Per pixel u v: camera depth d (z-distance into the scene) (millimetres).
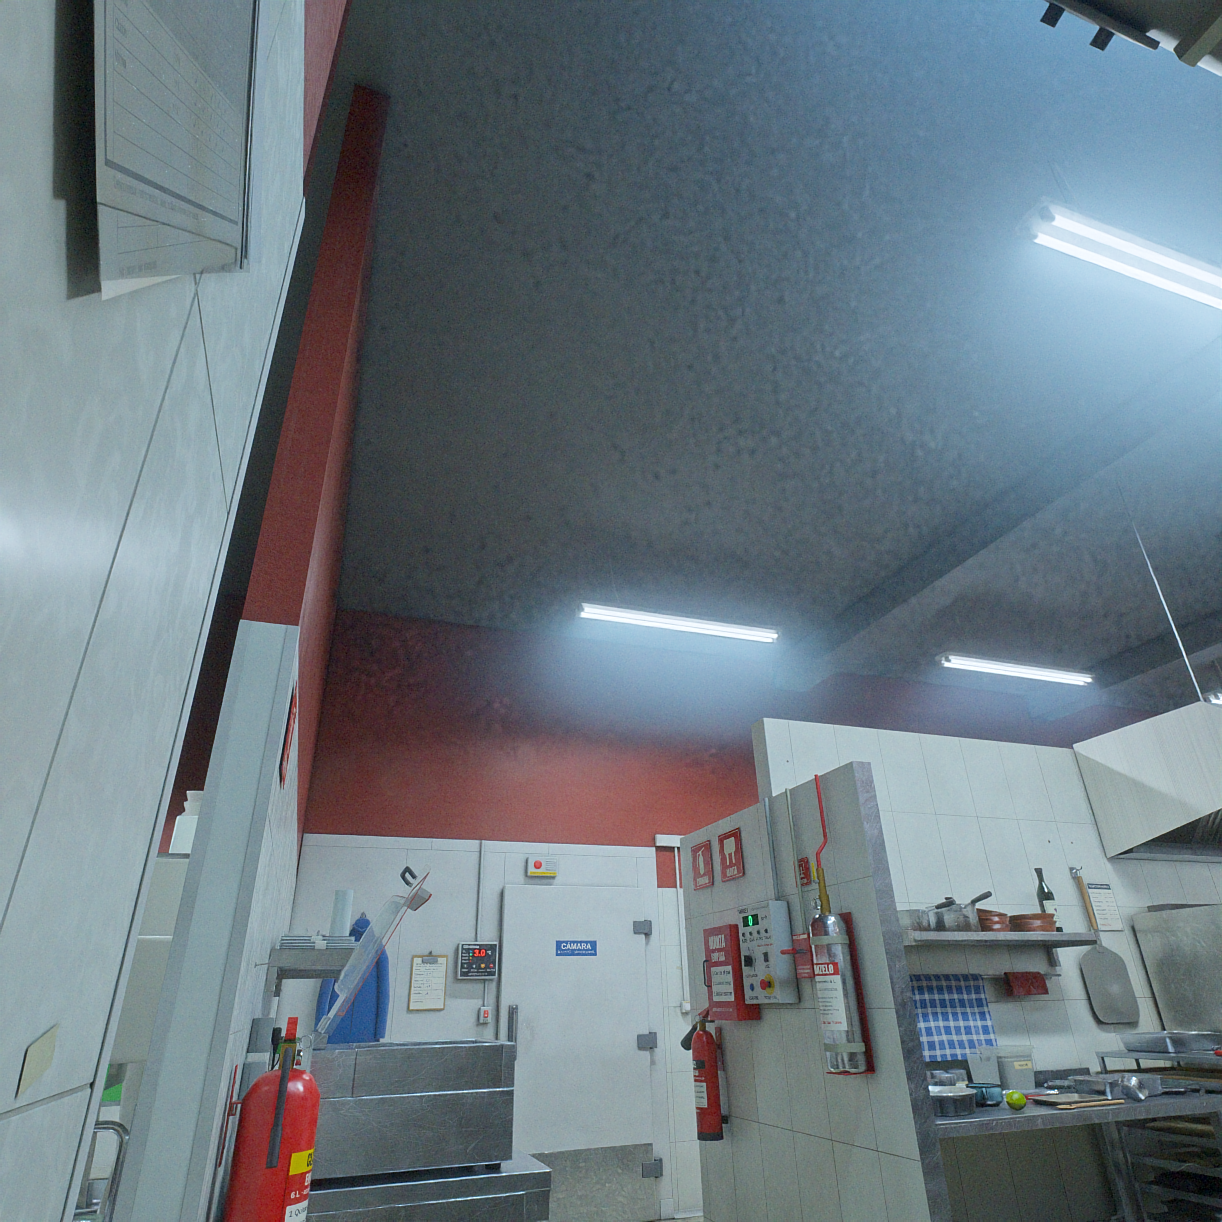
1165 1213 3112
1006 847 3750
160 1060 1322
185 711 566
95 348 299
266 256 648
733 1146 3218
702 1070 3310
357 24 2443
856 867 2720
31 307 242
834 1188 2607
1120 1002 3548
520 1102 4885
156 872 1625
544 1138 4844
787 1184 2848
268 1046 2091
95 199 279
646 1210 4860
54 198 247
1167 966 3588
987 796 3848
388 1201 1748
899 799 3660
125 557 375
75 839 359
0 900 282
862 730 3764
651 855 5966
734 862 3503
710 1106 3249
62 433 279
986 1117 2490
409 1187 1772
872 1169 2454
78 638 326
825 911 2714
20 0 210
